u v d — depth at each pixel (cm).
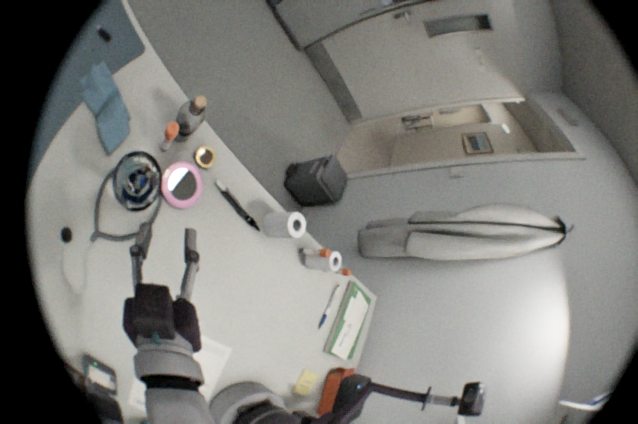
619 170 33.1
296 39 133.2
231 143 101.0
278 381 32.7
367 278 92.3
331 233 122.5
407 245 76.3
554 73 85.0
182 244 22.3
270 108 125.7
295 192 139.4
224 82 91.8
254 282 32.9
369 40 136.9
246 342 28.9
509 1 54.2
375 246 91.5
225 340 25.4
